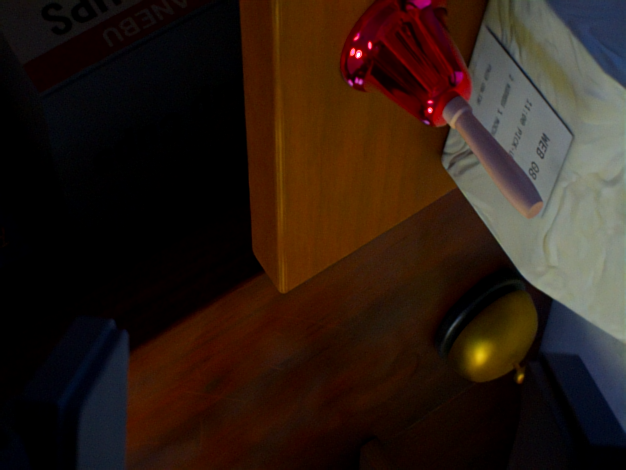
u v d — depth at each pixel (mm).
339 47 655
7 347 804
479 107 734
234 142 1203
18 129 1170
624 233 684
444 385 1144
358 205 774
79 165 1095
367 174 756
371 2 645
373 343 997
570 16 652
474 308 1031
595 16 655
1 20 1045
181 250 838
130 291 823
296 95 662
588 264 712
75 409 150
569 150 677
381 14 646
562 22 650
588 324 1129
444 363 1109
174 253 837
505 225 748
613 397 1144
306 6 617
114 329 182
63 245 1482
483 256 1007
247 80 680
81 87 1031
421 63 643
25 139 1158
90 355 165
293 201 729
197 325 825
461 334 1032
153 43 1045
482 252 1001
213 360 868
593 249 704
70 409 149
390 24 648
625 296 710
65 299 1469
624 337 728
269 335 890
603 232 693
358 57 657
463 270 1003
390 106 721
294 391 974
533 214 622
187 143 1162
